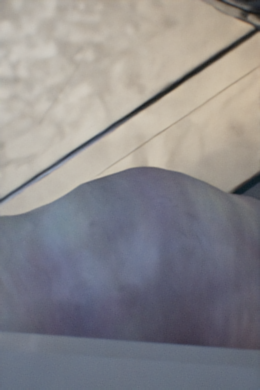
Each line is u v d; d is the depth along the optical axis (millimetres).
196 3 383
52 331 94
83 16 368
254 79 407
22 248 99
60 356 63
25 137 378
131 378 61
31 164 383
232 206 106
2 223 105
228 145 415
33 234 101
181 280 96
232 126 412
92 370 62
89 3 367
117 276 96
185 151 408
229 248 100
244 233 103
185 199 102
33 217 105
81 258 98
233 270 98
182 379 61
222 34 393
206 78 395
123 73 383
